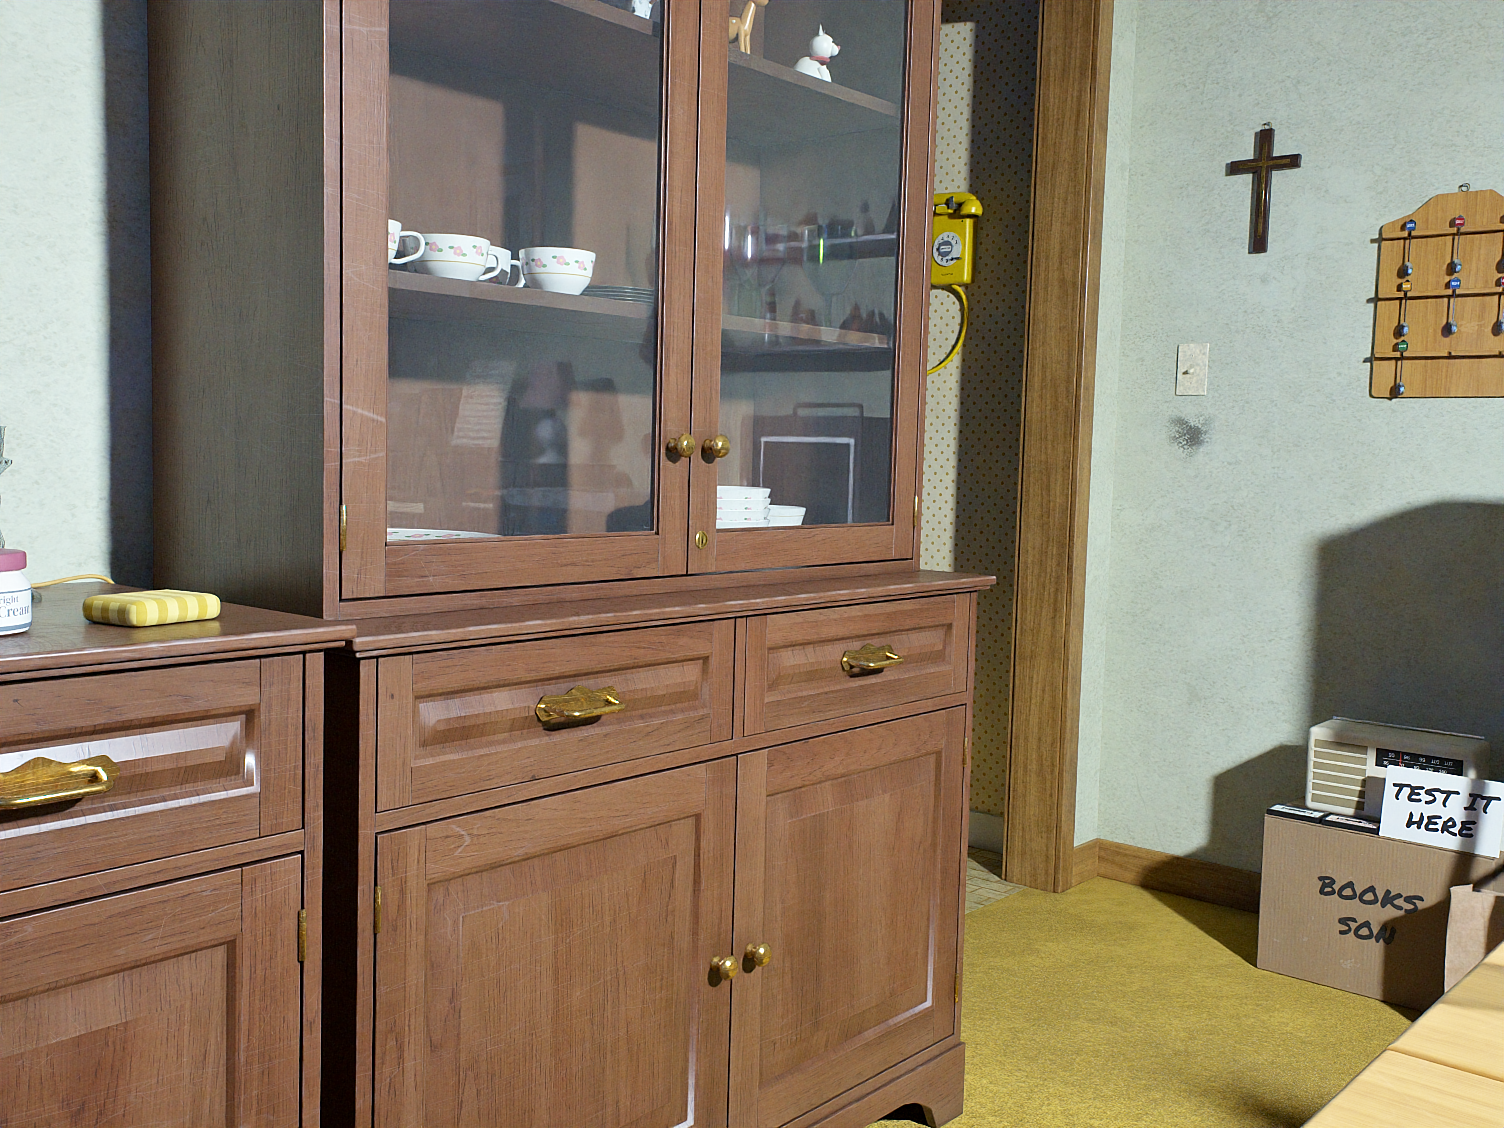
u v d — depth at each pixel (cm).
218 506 151.3
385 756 135.6
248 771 120.0
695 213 175.4
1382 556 301.8
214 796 117.3
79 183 153.9
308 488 140.4
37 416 152.3
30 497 152.4
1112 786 343.6
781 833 182.8
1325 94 305.4
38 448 152.6
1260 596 318.6
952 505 369.1
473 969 145.8
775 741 179.9
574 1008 156.9
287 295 141.2
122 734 111.8
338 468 139.8
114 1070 112.8
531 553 159.2
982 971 280.3
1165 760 334.7
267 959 122.0
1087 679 337.5
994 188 357.4
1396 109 296.5
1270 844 283.6
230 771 118.8
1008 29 353.1
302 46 137.6
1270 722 318.4
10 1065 106.7
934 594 202.7
